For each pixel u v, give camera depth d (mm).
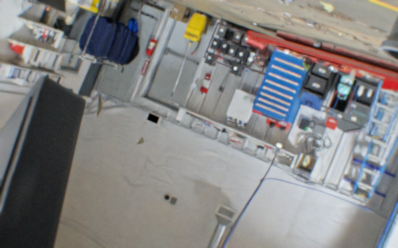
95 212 15127
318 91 12811
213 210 14365
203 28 13791
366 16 6682
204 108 14323
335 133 13463
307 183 13835
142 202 14825
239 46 13388
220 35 13544
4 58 11627
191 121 14396
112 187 15048
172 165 14646
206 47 14591
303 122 13608
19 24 11650
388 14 6085
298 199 13843
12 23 11440
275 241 13939
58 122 51
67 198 15352
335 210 13585
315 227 13693
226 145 14150
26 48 11815
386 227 12629
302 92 13404
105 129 15145
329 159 13516
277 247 13923
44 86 52
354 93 12508
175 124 14461
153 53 14723
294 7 8115
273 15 9720
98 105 15246
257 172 14112
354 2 6205
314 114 13606
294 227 13827
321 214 13667
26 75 11992
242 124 13790
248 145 14014
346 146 13429
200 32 13750
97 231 15102
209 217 14394
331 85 13182
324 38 10050
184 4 13768
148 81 14823
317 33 9786
